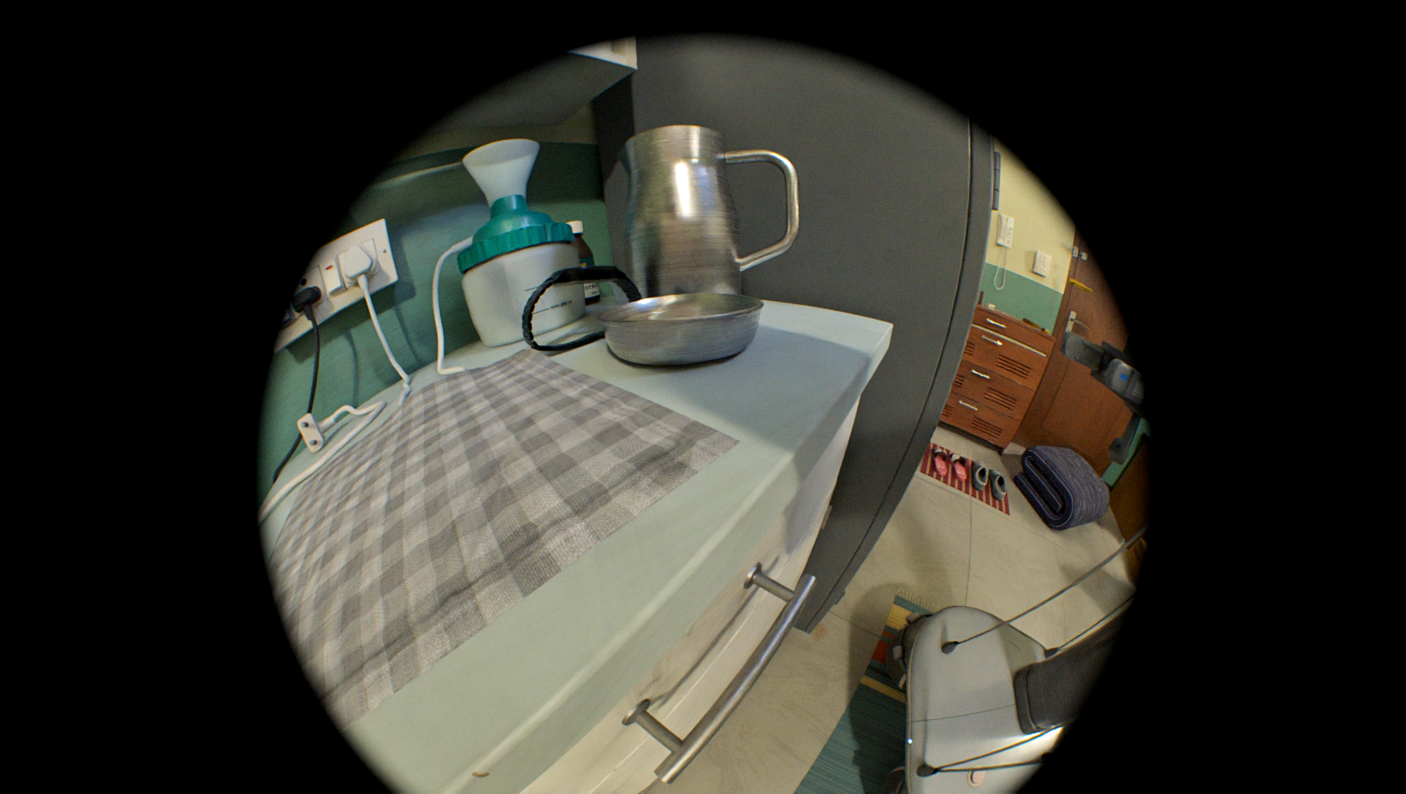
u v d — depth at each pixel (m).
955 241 0.147
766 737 0.566
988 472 1.231
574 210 0.321
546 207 0.287
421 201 0.152
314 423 0.114
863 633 0.756
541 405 0.104
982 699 0.338
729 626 0.176
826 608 0.584
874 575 0.904
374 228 0.116
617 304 0.317
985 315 1.012
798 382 0.107
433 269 0.217
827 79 0.094
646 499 0.062
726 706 0.104
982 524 0.989
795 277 0.268
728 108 0.161
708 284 0.183
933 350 0.221
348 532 0.054
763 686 0.677
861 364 0.124
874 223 0.183
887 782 0.356
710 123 0.183
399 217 0.143
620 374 0.123
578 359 0.148
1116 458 0.128
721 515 0.059
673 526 0.058
